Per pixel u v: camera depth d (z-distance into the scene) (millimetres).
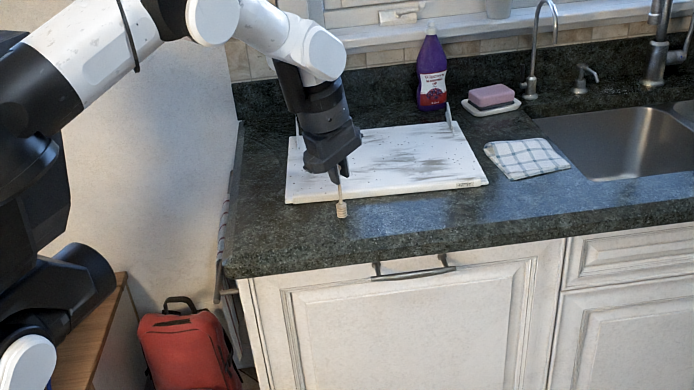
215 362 1764
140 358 1901
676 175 1179
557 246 1152
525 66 1602
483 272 1175
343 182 1253
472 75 1601
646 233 1155
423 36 1511
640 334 1294
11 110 576
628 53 1610
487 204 1149
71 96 613
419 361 1272
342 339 1219
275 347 1217
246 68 1545
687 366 1361
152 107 1586
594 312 1262
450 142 1370
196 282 1887
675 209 1098
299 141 1445
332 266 1085
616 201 1119
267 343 1208
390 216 1142
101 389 1559
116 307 1712
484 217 1112
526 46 1585
